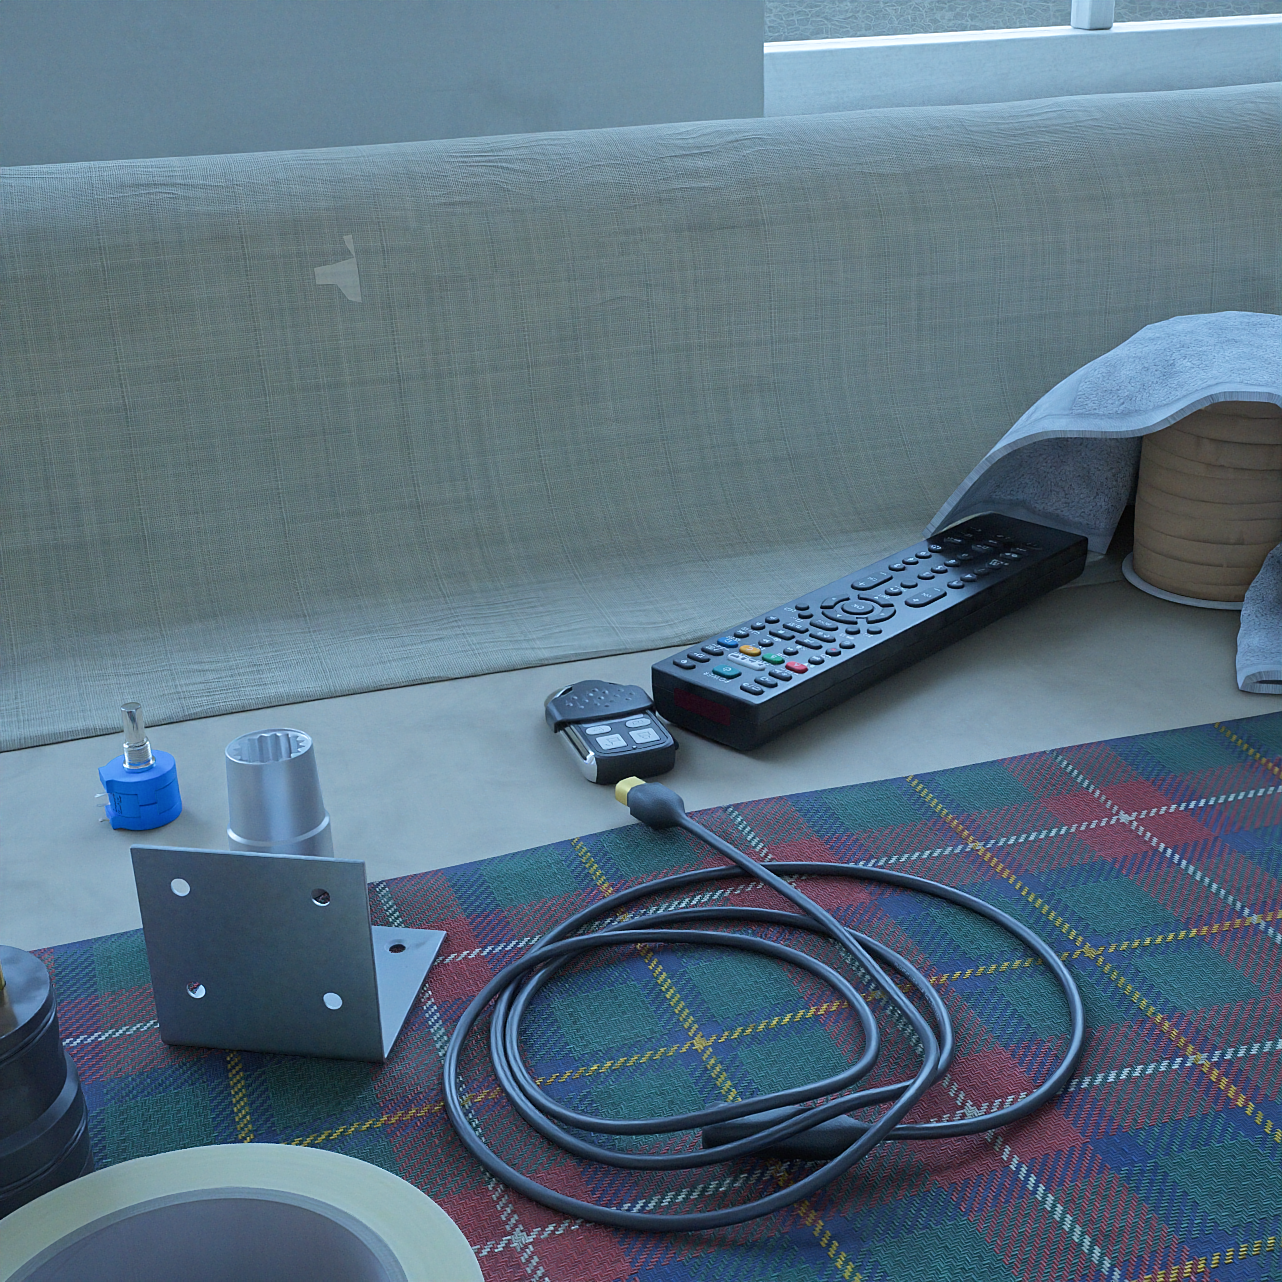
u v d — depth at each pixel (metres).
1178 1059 0.456
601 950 0.507
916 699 0.654
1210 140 0.881
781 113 1.428
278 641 0.711
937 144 0.849
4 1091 0.366
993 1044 0.464
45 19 1.005
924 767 0.606
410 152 0.800
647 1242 0.401
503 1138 0.435
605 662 0.690
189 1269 0.367
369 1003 0.452
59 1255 0.349
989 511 0.820
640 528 0.790
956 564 0.713
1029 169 0.853
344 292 0.764
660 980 0.493
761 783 0.598
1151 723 0.632
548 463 0.794
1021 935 0.505
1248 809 0.572
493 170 0.797
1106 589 0.745
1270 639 0.674
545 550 0.776
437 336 0.777
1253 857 0.545
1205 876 0.536
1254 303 0.889
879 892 0.532
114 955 0.511
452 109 1.088
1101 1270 0.390
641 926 0.514
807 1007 0.480
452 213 0.782
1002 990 0.485
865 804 0.581
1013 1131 0.433
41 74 1.015
